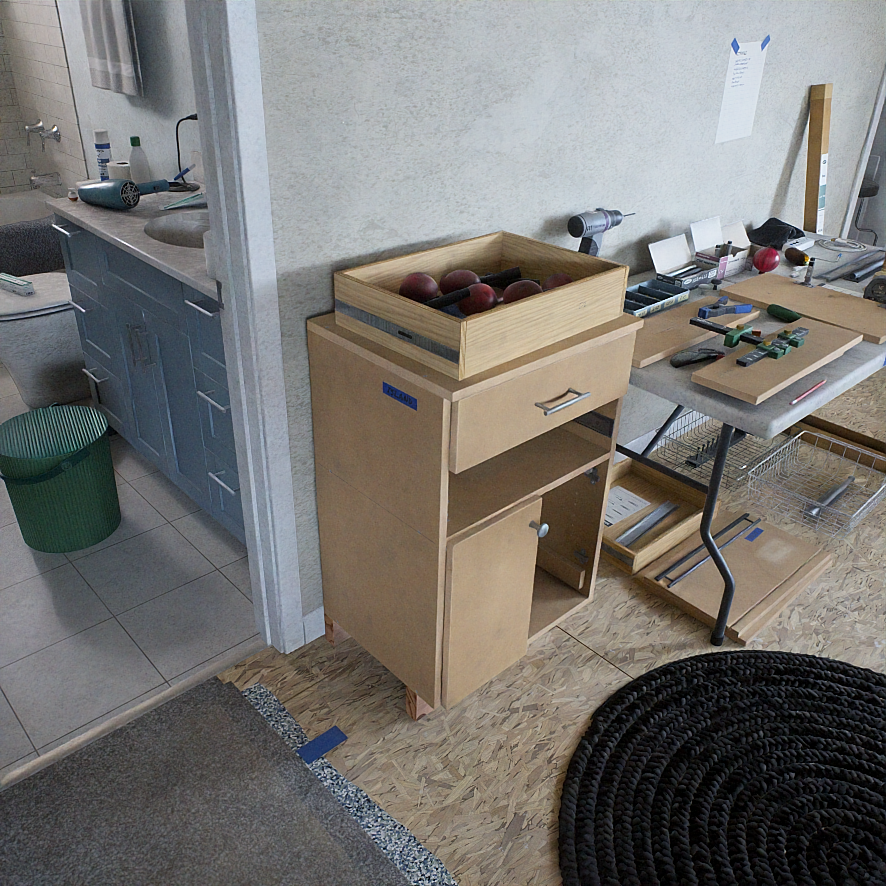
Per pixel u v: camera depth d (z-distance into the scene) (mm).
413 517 1599
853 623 2198
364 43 1546
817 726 1870
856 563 2431
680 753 1798
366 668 2009
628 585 2314
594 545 2021
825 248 2739
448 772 1750
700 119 2409
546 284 1711
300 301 1674
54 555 2367
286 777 1728
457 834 1623
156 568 2327
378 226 1738
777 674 2012
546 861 1578
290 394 1749
